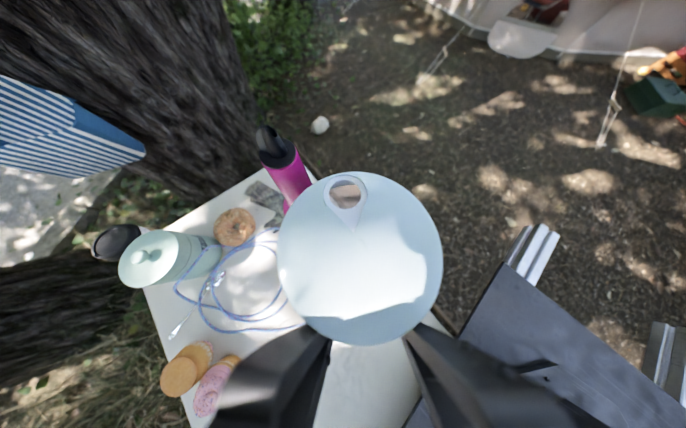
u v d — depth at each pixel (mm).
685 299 945
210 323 313
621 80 1674
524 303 296
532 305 295
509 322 285
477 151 1313
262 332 312
